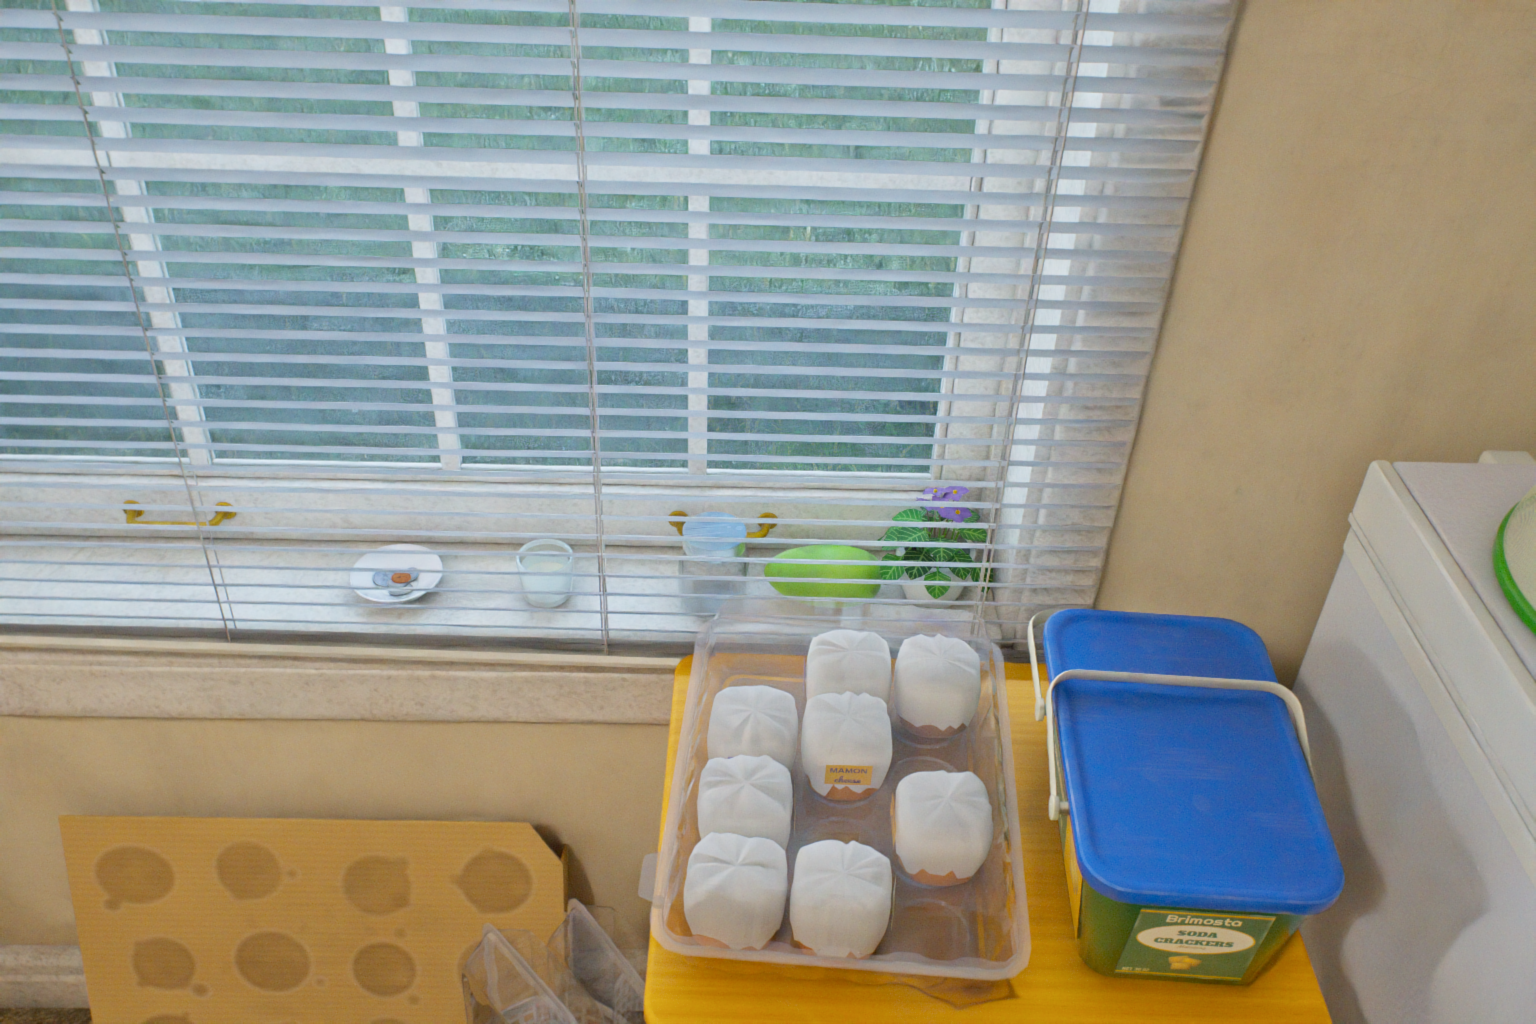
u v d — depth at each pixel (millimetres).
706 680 1185
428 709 1337
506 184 987
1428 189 1043
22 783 1415
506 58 924
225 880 1439
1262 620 1311
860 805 1080
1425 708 1049
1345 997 1172
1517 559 997
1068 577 1254
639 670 1320
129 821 1410
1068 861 1003
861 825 1064
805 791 1089
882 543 1199
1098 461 1174
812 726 1054
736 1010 931
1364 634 1150
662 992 939
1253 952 924
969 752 1130
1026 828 1068
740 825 981
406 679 1320
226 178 982
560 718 1347
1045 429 1169
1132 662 1045
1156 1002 949
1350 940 1165
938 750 1130
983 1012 937
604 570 1216
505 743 1394
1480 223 1061
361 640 1239
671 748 1121
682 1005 932
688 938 975
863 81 948
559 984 1500
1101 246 1053
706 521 1183
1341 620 1193
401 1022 1511
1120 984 959
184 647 1234
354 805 1447
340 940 1470
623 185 987
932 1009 937
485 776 1423
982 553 1379
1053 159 980
